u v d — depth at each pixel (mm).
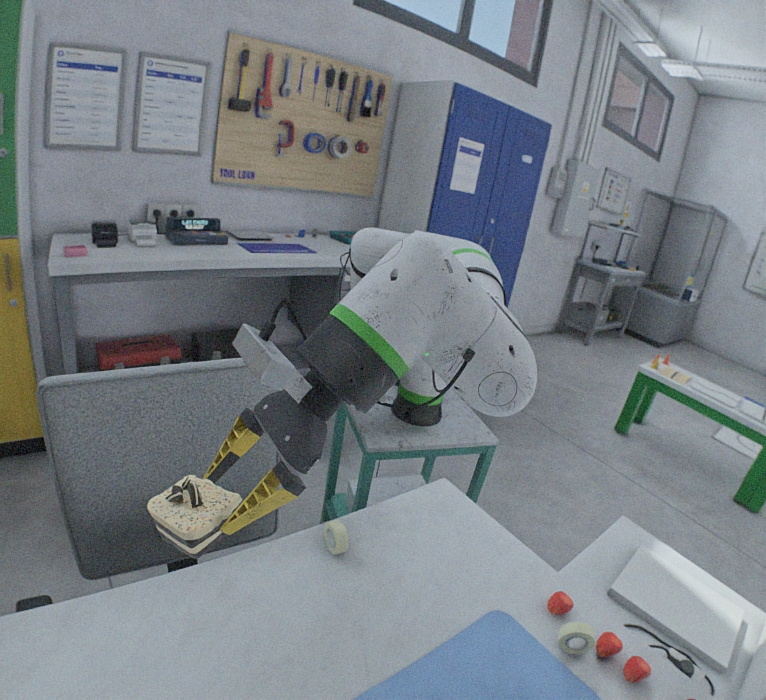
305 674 497
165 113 1845
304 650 530
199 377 727
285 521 1690
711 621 747
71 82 1545
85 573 713
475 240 2756
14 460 1619
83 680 415
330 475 1524
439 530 790
